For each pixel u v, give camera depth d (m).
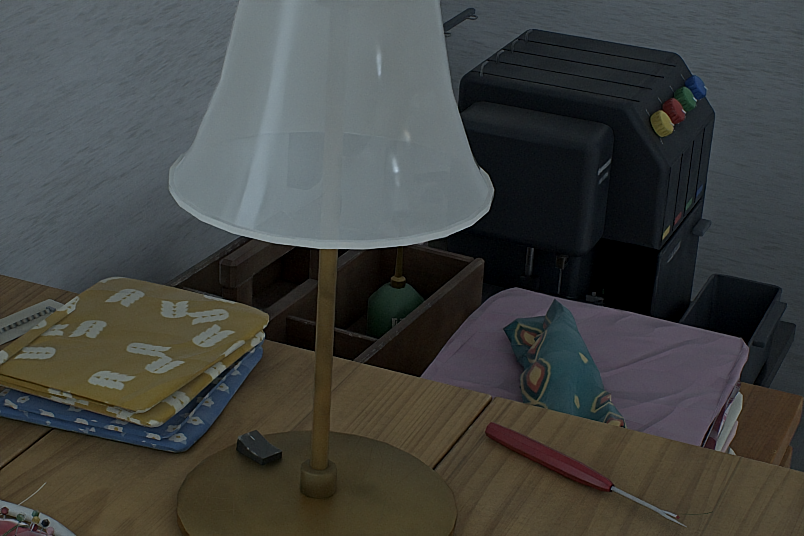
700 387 1.166
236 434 0.936
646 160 1.540
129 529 0.846
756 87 1.877
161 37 1.451
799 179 1.893
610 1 1.907
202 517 0.831
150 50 1.439
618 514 0.884
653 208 1.553
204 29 1.518
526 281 1.598
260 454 0.877
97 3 1.349
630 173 1.550
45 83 1.305
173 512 0.862
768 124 1.886
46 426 0.932
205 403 0.949
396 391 0.991
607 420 1.092
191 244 1.579
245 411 0.959
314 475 0.844
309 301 1.353
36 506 0.860
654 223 1.558
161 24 1.447
